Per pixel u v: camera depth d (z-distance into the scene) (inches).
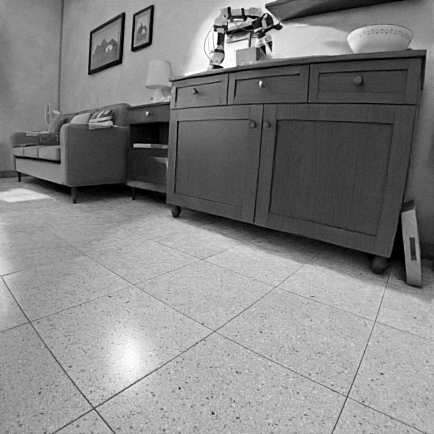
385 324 27.32
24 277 32.79
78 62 127.36
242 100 50.61
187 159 62.34
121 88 105.49
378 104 36.48
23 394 16.36
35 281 32.16
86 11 117.58
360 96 37.29
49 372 18.70
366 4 47.33
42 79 136.85
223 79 52.52
